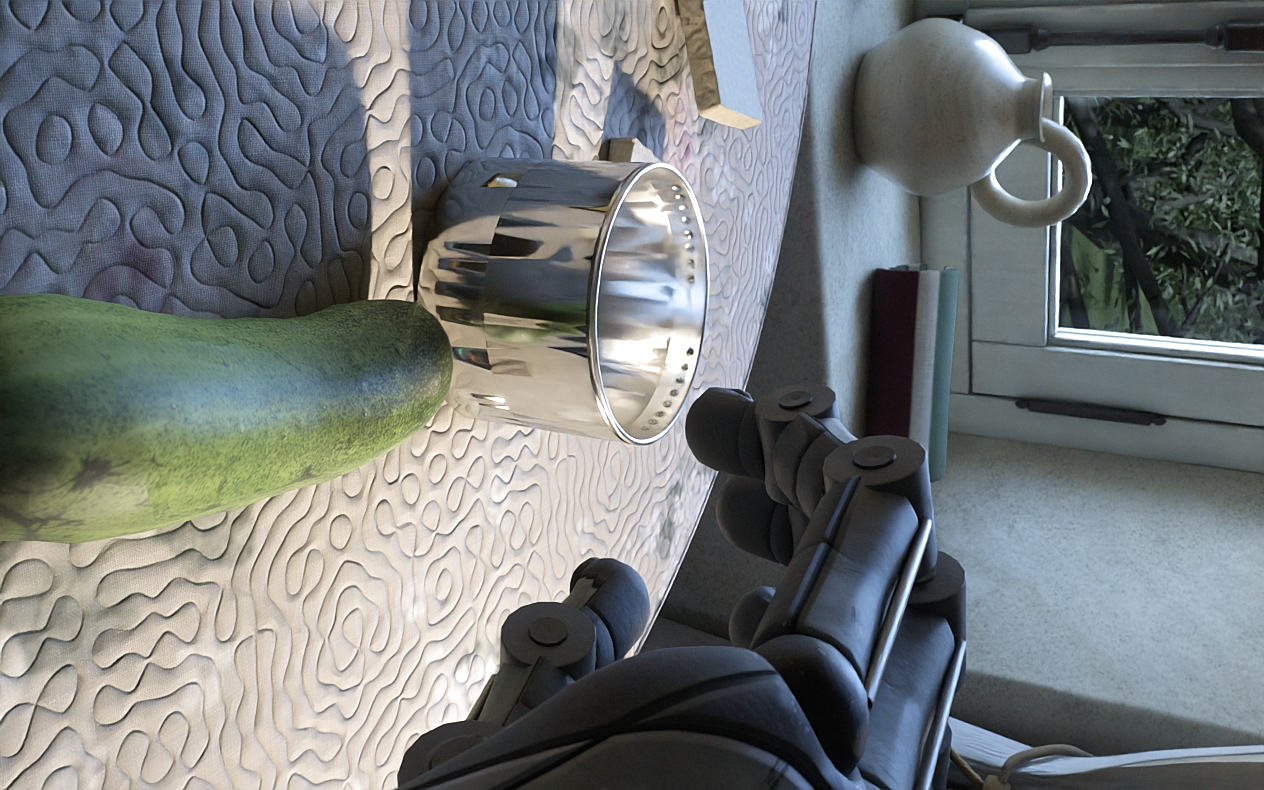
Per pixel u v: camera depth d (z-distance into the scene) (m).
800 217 1.118
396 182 0.381
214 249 0.319
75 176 0.280
